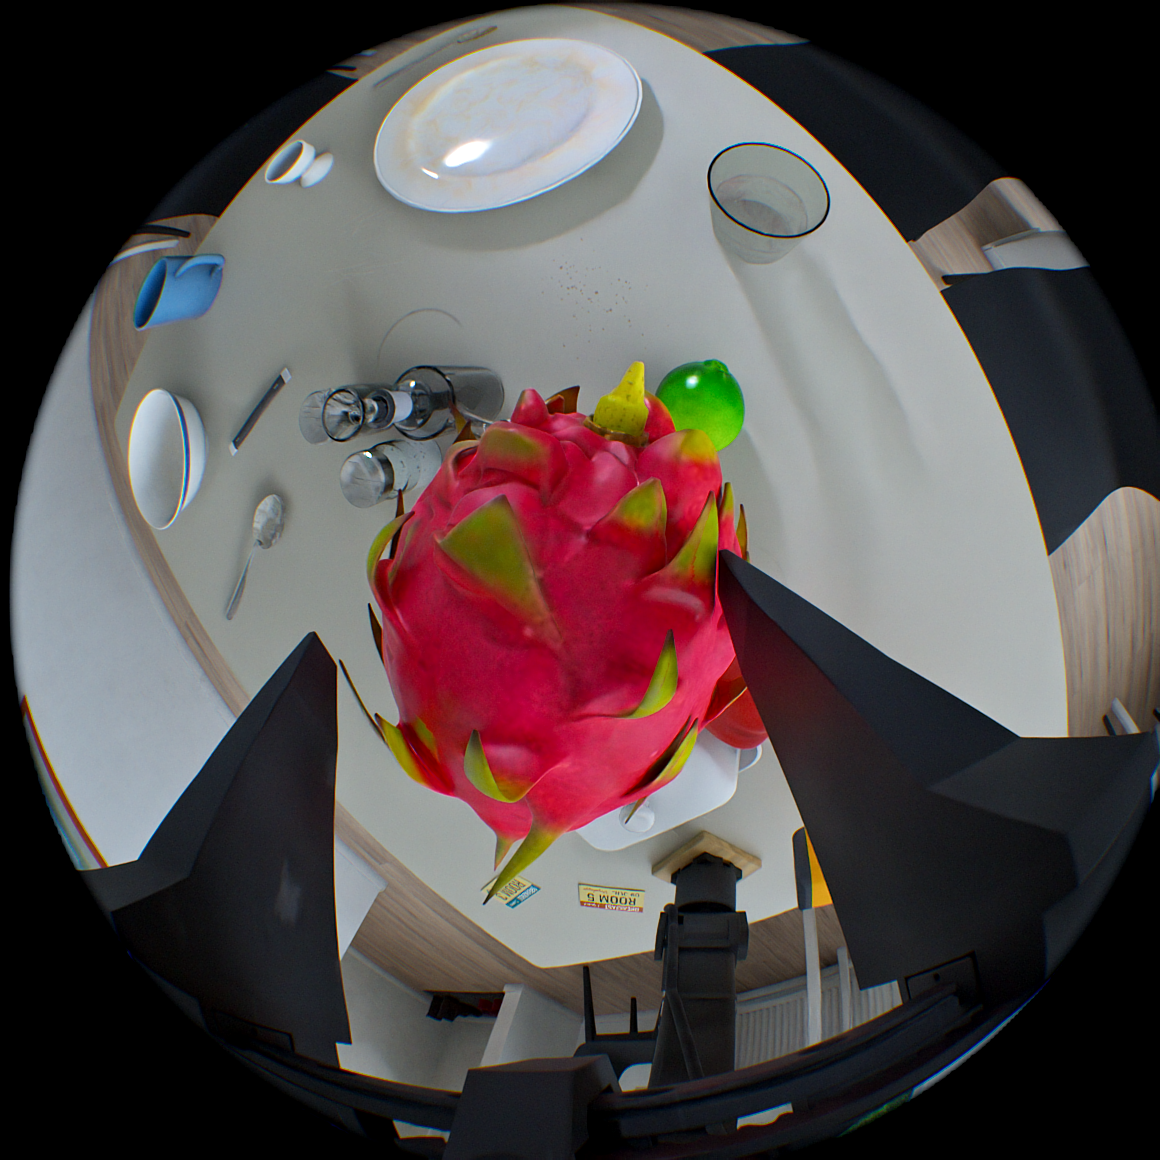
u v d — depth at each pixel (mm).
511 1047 1737
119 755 1082
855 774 56
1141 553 829
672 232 285
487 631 85
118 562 1383
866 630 367
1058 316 408
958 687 369
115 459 1362
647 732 93
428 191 274
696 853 465
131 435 344
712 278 294
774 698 77
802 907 265
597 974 1935
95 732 1006
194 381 379
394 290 326
